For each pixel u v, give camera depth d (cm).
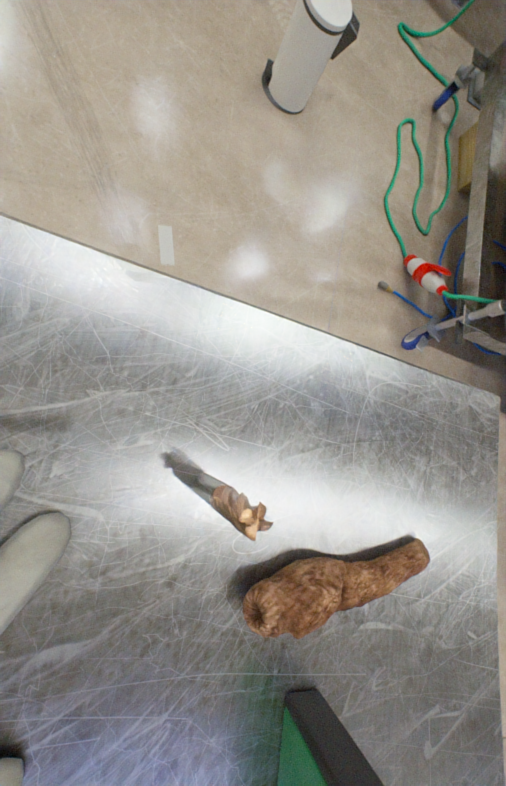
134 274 17.6
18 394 15.0
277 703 17.6
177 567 16.6
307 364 20.9
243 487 18.4
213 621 16.9
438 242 148.6
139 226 98.5
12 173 87.8
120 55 103.0
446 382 25.5
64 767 14.1
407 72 153.4
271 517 18.8
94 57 99.9
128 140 100.6
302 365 20.8
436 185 152.7
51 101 93.8
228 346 19.1
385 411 22.9
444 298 144.2
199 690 16.3
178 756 15.7
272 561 18.5
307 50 106.1
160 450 17.0
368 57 144.9
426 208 148.3
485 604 24.0
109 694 14.9
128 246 96.6
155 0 109.7
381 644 20.4
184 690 16.0
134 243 97.4
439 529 23.3
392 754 19.7
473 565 24.1
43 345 15.6
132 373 16.9
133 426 16.6
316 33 102.0
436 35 163.7
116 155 98.6
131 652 15.4
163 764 15.4
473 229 122.1
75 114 95.7
